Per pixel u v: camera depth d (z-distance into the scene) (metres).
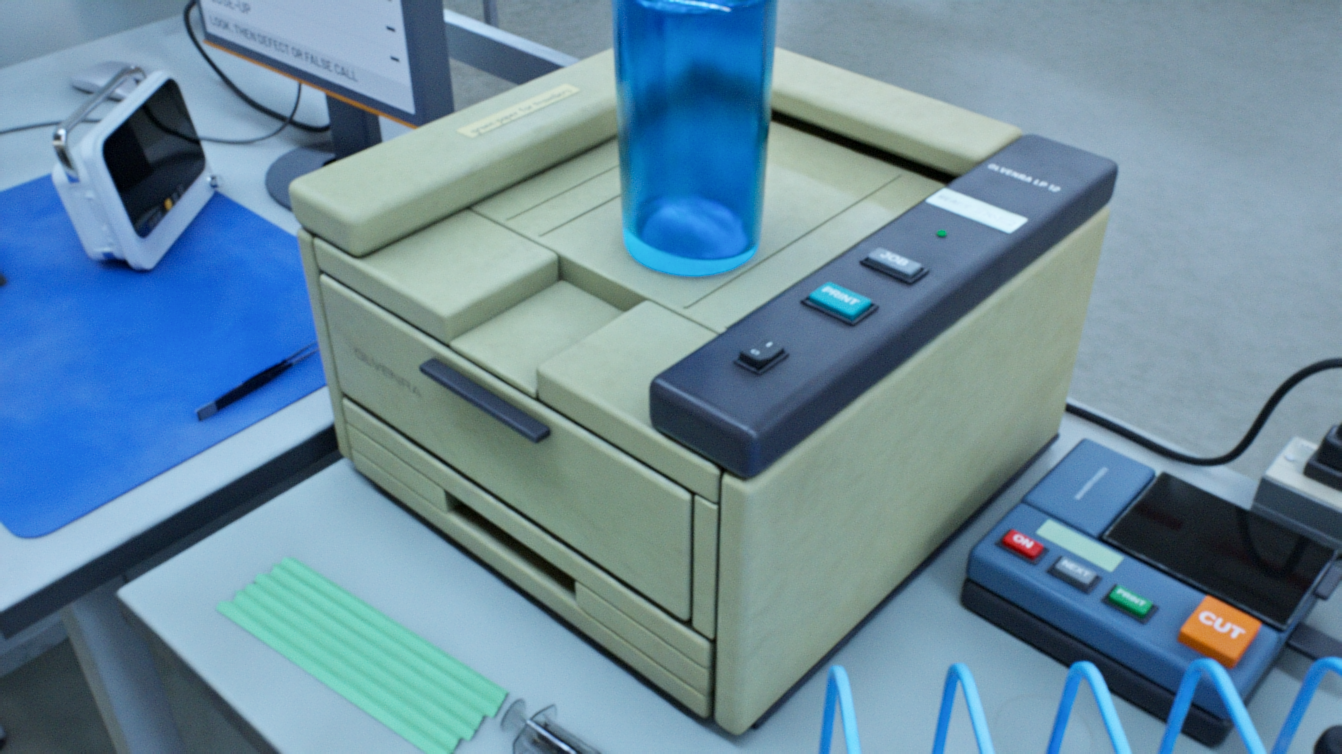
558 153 0.852
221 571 0.835
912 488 0.753
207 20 1.239
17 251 1.157
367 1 1.063
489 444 0.746
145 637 0.816
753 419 0.589
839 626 0.755
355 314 0.787
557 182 0.842
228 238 1.175
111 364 1.017
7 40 1.557
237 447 0.936
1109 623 0.729
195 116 1.389
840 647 0.770
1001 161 0.796
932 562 0.840
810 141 0.890
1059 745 0.628
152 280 1.117
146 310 1.079
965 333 0.717
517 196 0.827
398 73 1.083
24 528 0.865
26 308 1.082
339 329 0.812
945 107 0.859
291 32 1.156
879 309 0.662
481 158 0.805
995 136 0.824
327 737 0.728
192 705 1.870
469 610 0.807
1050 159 0.798
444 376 0.727
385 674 0.760
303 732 0.731
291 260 1.144
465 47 1.287
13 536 0.861
